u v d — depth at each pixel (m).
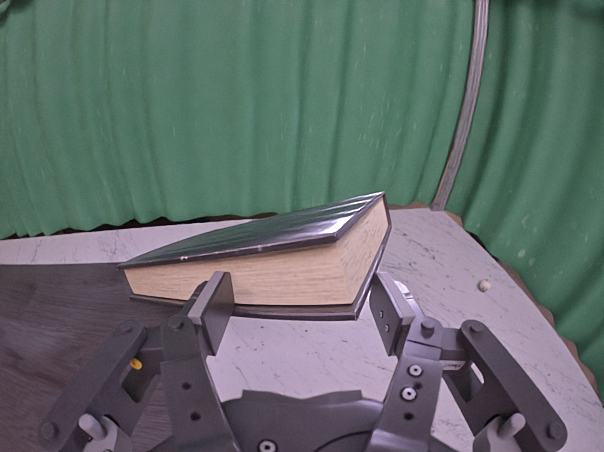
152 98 0.300
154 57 0.262
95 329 0.218
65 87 0.233
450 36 0.334
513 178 0.358
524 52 0.248
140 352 0.061
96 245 0.352
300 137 0.420
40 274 0.257
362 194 0.512
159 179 0.390
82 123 0.285
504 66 0.308
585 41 0.112
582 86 0.161
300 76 0.350
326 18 0.302
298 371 0.230
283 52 0.324
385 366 0.236
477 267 0.385
